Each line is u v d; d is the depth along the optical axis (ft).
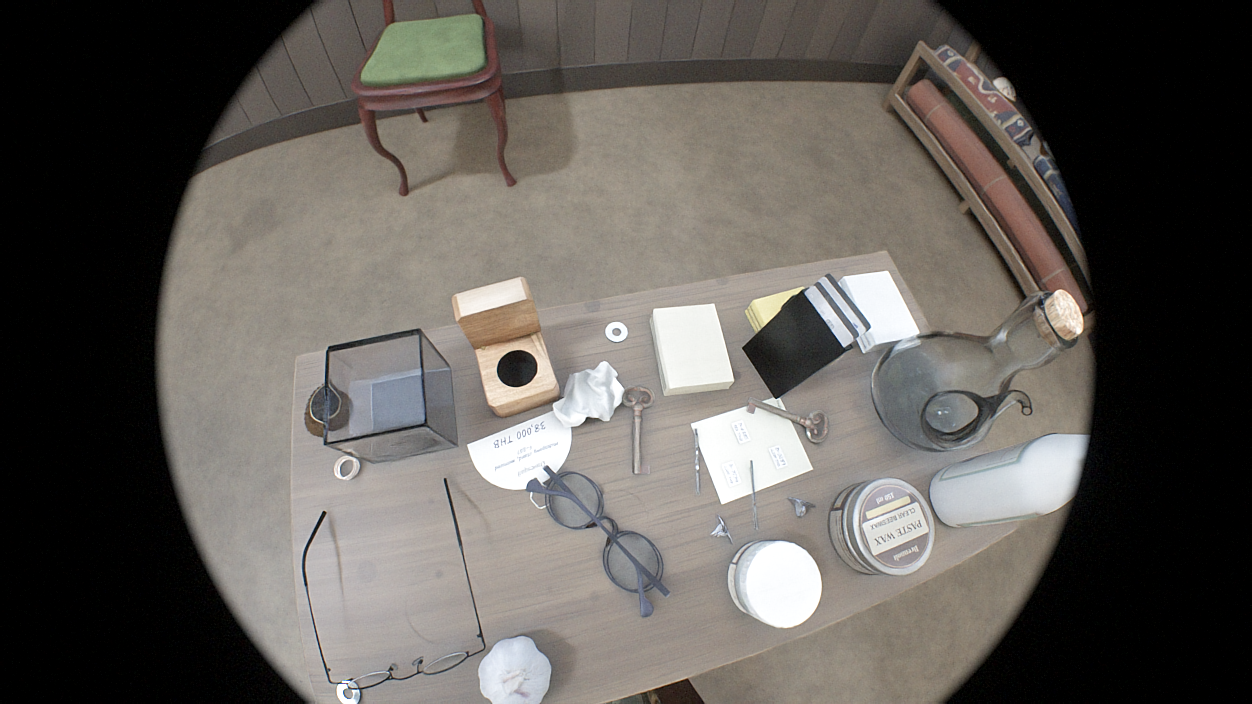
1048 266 4.468
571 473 1.131
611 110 5.730
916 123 5.858
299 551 0.996
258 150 5.062
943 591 3.435
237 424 3.562
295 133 5.095
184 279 4.148
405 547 1.033
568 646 0.972
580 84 5.756
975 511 1.016
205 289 4.117
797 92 6.341
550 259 4.591
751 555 0.971
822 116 6.126
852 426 1.267
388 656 0.920
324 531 1.026
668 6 4.987
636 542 1.087
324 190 4.798
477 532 1.065
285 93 4.541
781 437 1.234
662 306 1.392
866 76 6.592
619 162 5.296
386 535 1.040
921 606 3.375
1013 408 4.284
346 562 1.001
